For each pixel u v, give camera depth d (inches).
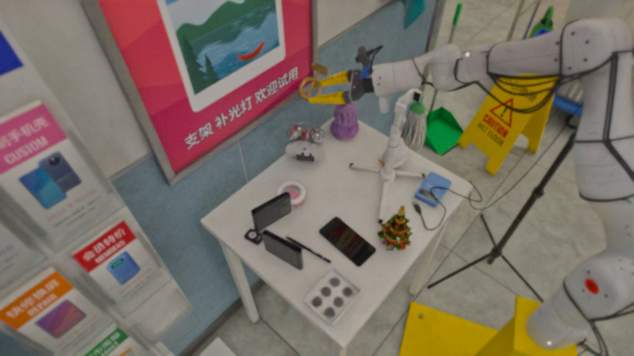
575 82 86.70
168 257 44.08
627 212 26.63
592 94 27.19
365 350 61.18
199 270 50.31
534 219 76.95
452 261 71.06
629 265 27.38
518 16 86.26
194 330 57.52
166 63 30.99
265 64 39.73
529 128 84.93
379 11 51.41
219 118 38.66
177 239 43.66
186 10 29.96
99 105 28.81
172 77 32.08
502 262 70.96
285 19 38.62
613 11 103.25
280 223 41.60
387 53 59.28
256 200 43.53
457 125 92.58
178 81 32.73
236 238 40.41
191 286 50.80
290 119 48.54
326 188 44.64
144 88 30.63
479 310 65.30
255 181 45.27
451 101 99.92
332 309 35.45
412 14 50.91
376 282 37.37
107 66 27.78
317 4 40.41
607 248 29.87
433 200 42.61
